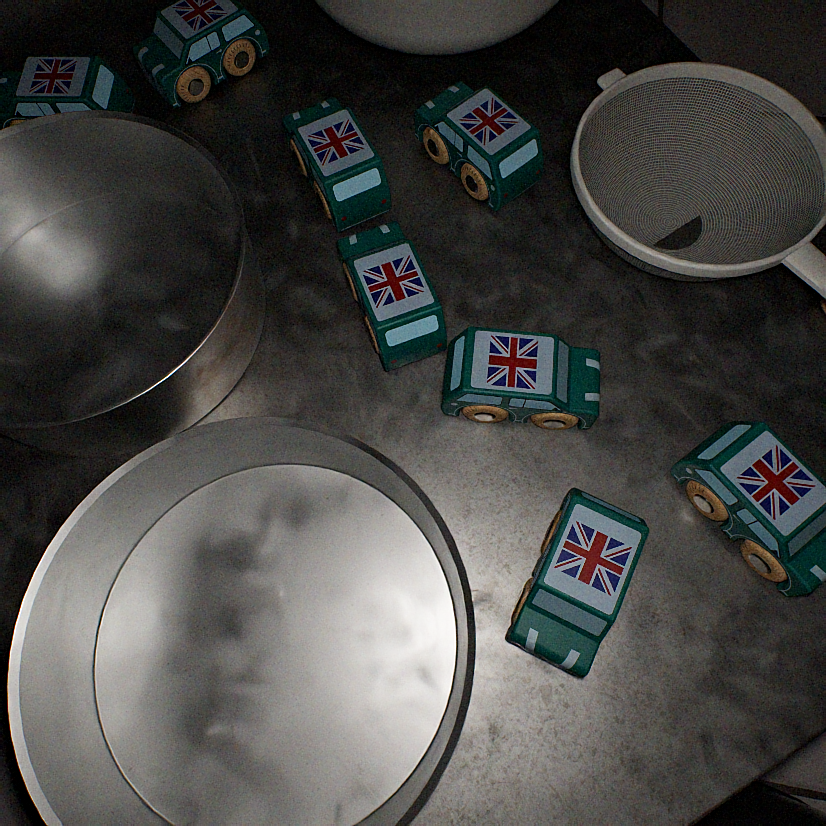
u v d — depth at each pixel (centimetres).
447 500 41.3
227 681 37.7
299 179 50.5
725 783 35.4
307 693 37.4
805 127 43.6
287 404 43.9
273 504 41.4
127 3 57.8
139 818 34.0
